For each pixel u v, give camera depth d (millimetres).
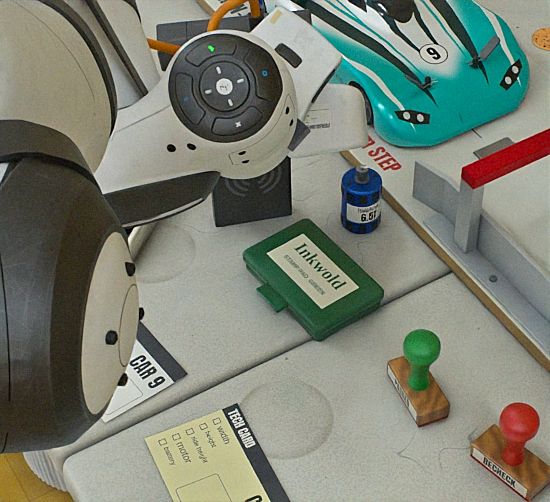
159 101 772
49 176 447
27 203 428
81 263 423
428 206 1125
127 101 805
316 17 1238
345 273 1068
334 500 939
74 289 419
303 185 1175
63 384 421
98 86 596
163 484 952
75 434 446
